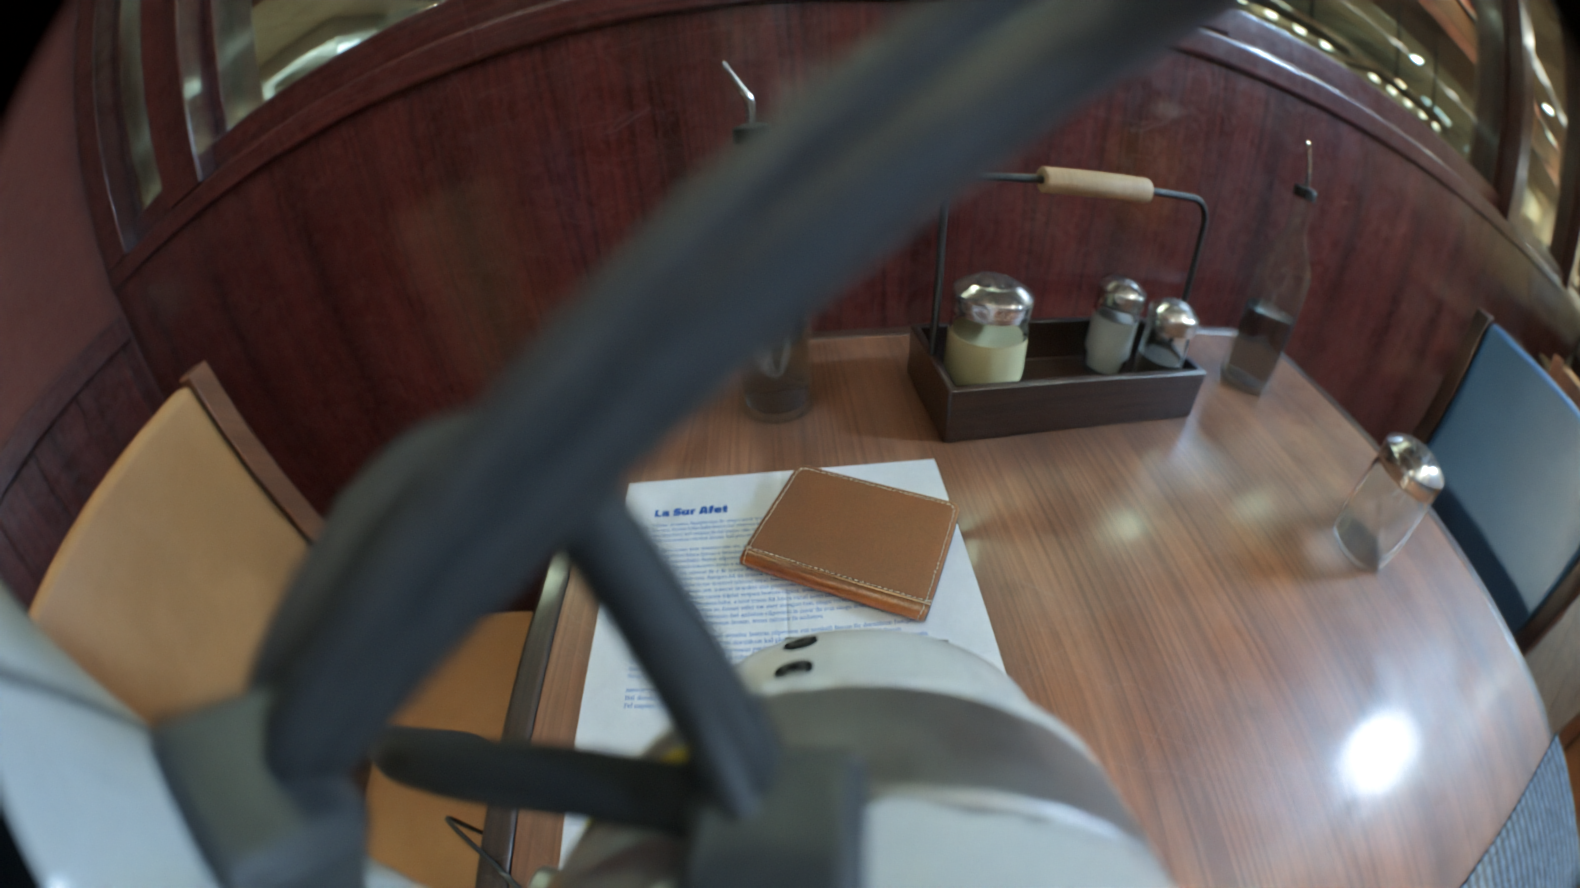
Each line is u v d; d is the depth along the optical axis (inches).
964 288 13.51
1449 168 13.81
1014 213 19.79
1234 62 13.97
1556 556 7.44
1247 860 5.64
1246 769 6.96
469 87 14.40
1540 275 16.08
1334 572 9.85
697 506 13.24
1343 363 25.28
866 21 14.66
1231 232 19.87
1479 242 16.75
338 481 26.40
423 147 15.52
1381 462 8.83
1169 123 16.66
